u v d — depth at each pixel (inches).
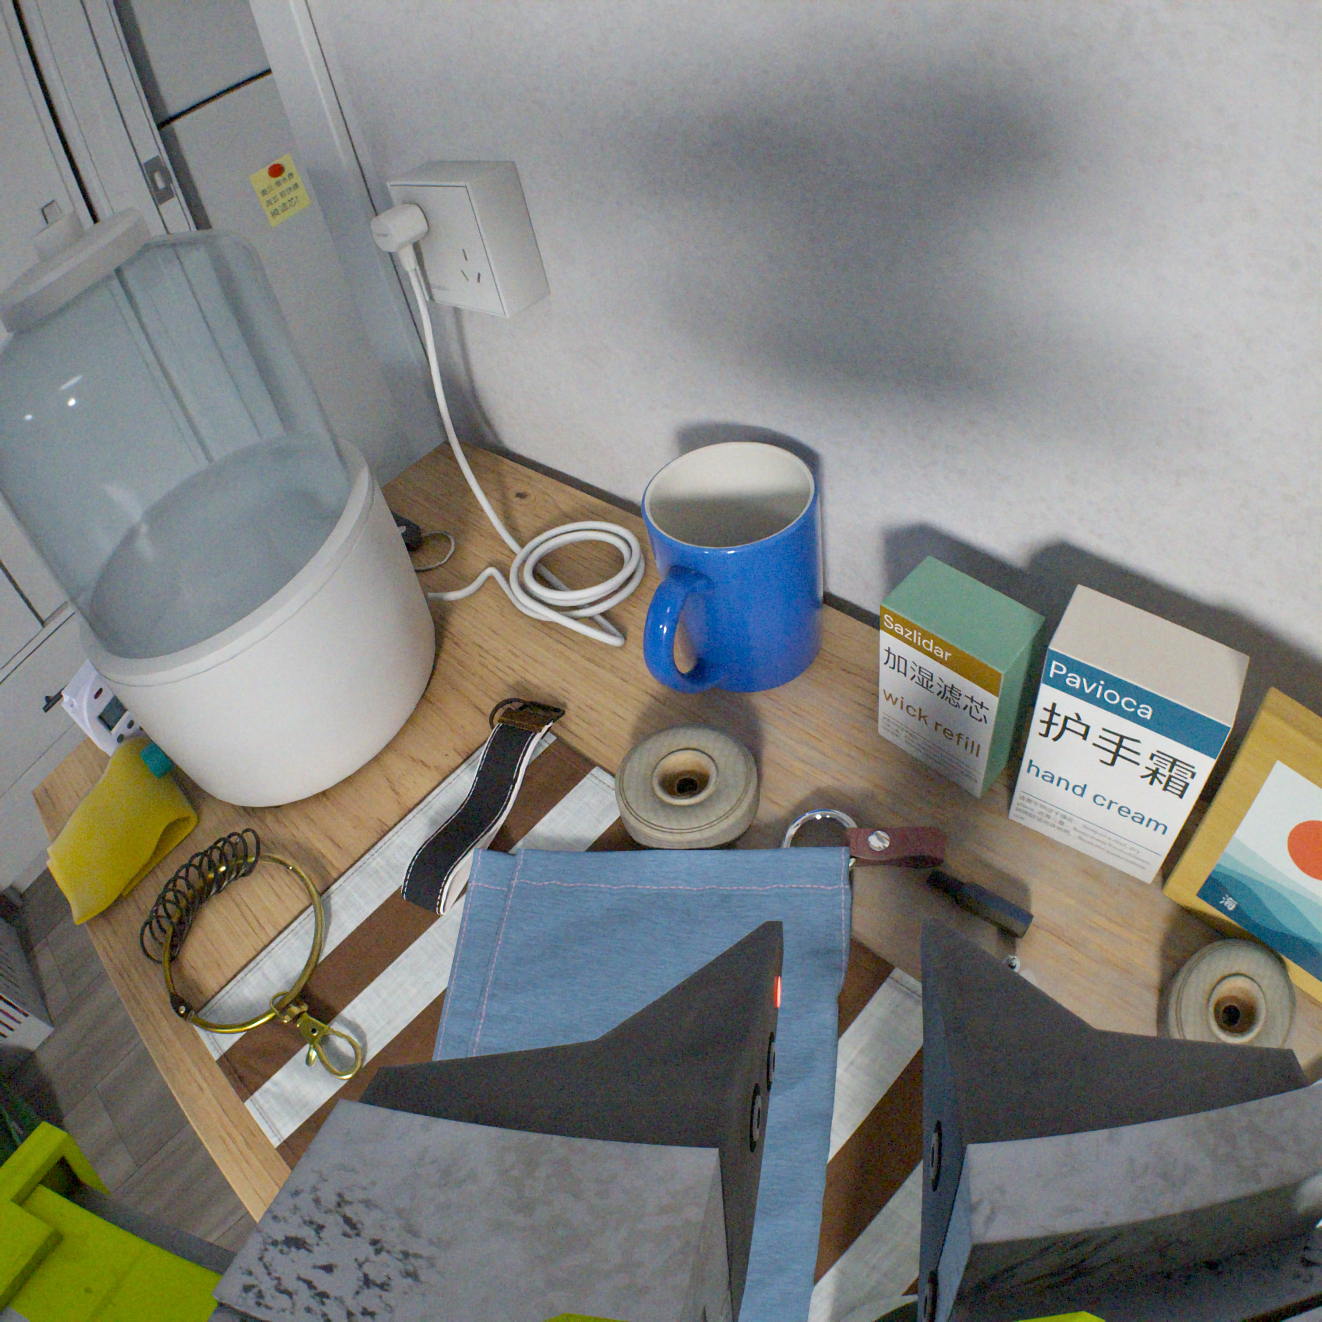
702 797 15.05
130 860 16.87
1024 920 12.61
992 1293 2.14
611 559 20.74
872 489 16.15
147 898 16.65
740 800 14.87
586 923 14.47
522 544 21.77
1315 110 5.84
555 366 20.89
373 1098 3.13
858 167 11.50
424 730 18.35
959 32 8.69
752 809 15.13
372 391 63.55
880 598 18.06
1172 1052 2.74
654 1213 2.41
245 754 15.97
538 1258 2.25
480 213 16.63
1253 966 10.58
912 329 12.99
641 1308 2.04
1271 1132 2.03
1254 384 9.03
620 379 19.45
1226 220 7.86
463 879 15.54
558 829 16.04
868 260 12.65
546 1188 2.55
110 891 16.49
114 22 33.04
